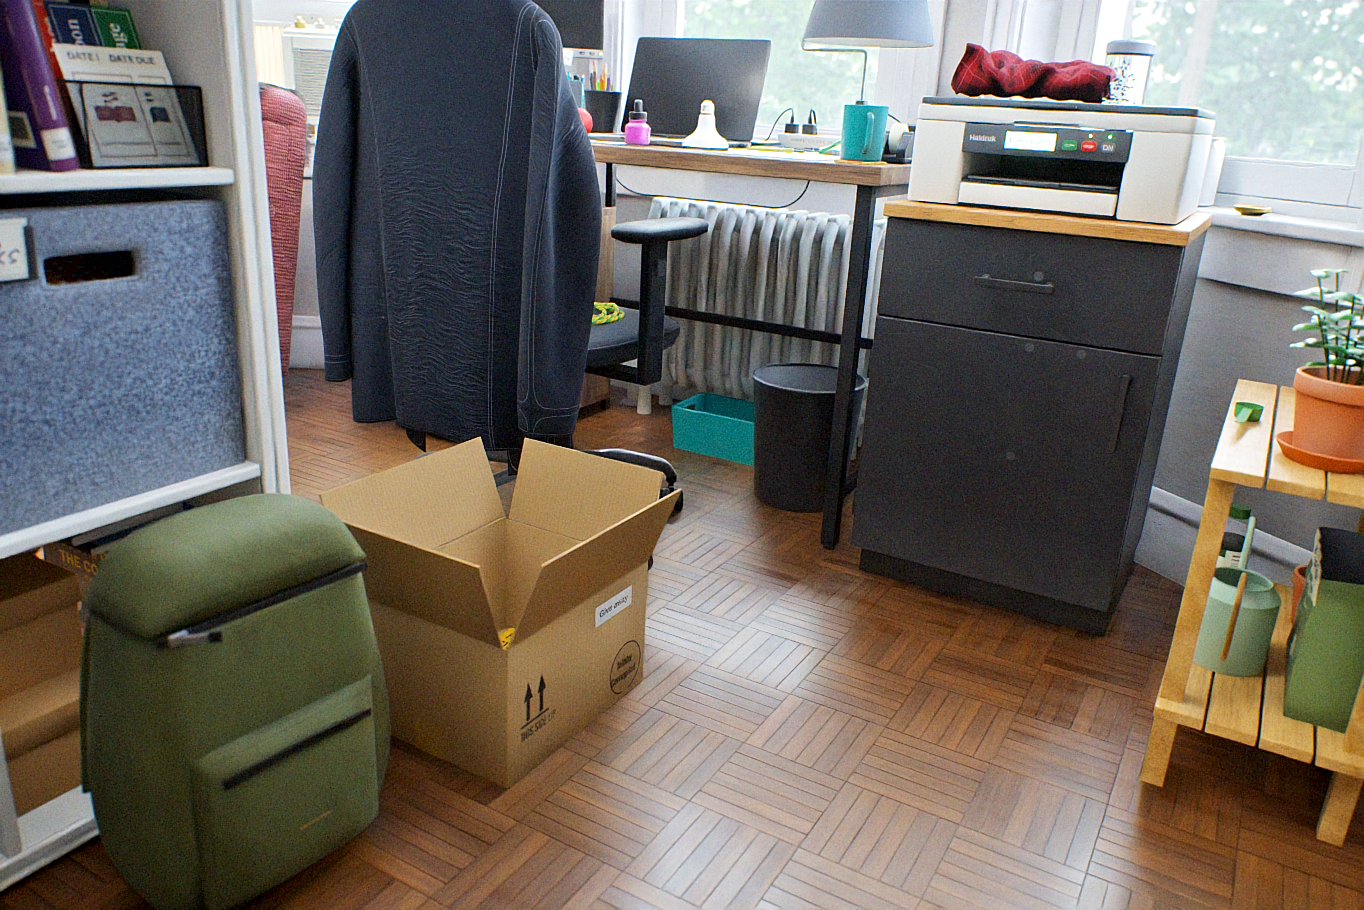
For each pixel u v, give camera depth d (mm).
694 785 1326
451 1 1530
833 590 1889
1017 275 1632
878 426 1820
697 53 2358
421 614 1292
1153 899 1172
